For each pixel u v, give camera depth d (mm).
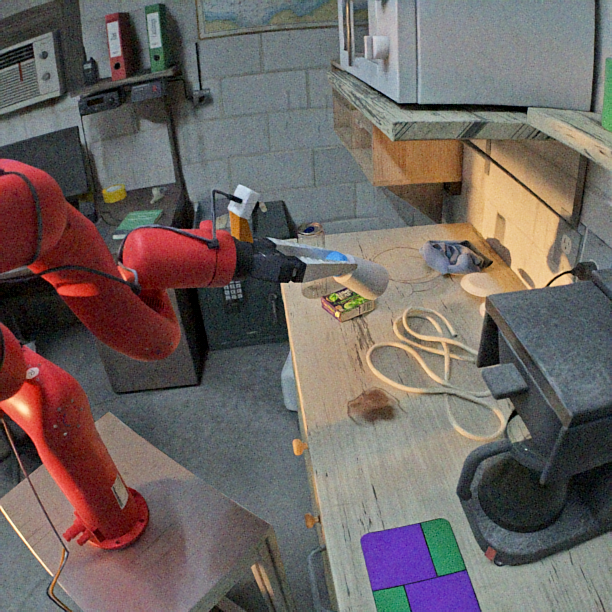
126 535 677
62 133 1873
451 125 657
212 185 2381
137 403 2139
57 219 392
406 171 1371
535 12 610
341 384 891
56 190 387
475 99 690
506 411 811
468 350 934
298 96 2193
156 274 570
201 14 1877
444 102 689
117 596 596
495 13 610
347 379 901
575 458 428
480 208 1324
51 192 381
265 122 2246
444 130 660
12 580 1351
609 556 556
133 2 1780
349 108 1559
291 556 1524
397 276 1178
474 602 538
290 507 1690
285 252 748
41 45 1721
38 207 363
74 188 2014
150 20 1621
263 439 1958
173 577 631
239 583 1439
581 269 818
